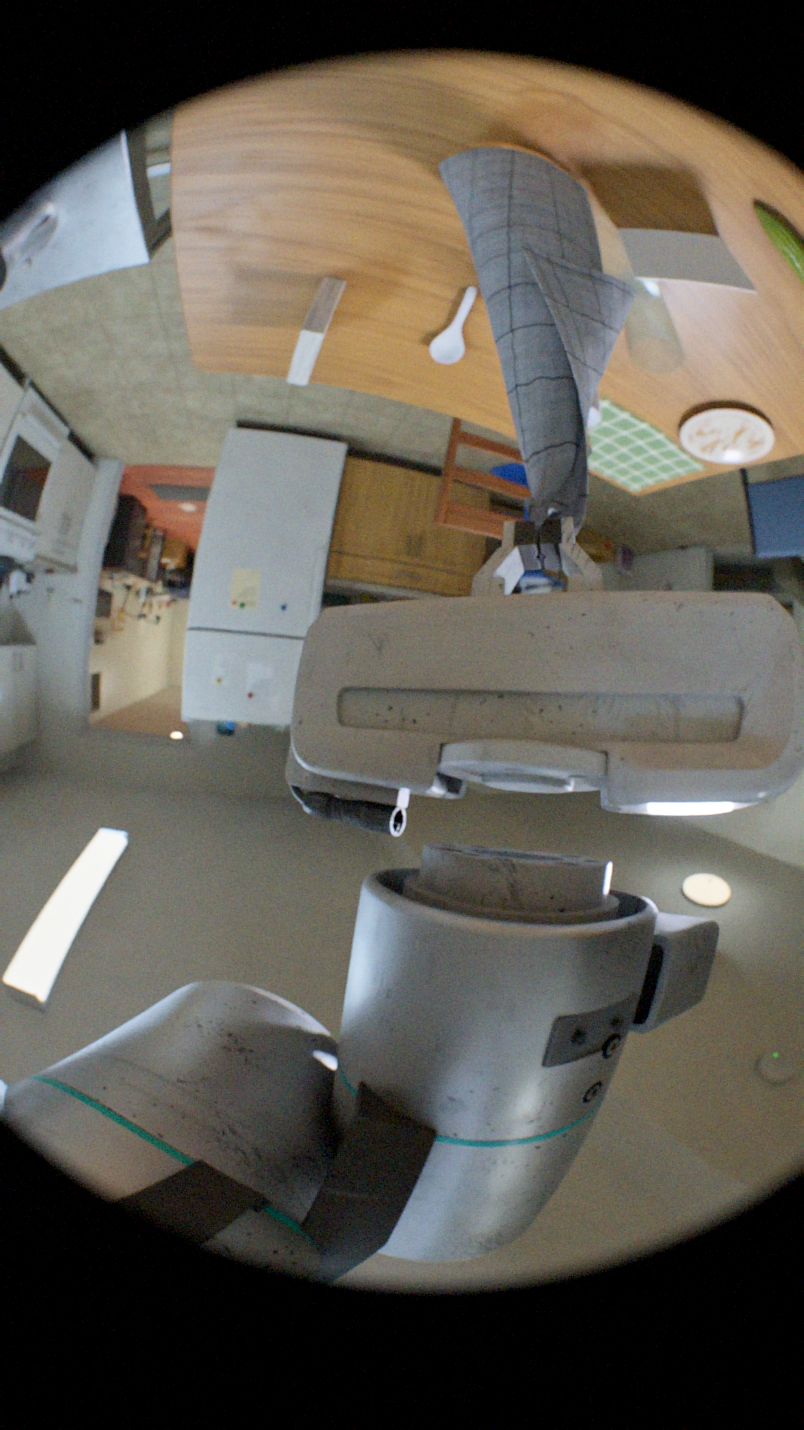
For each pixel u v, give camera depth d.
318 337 0.341
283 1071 0.076
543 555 0.166
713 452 0.580
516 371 0.157
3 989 0.342
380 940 0.085
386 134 0.093
